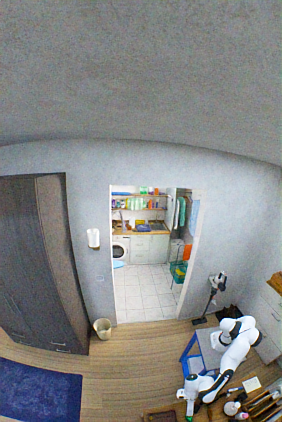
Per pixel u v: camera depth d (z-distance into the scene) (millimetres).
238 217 1618
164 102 431
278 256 1555
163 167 1324
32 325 1055
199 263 1722
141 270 3291
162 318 2088
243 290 2122
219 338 933
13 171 1104
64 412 597
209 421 368
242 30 97
